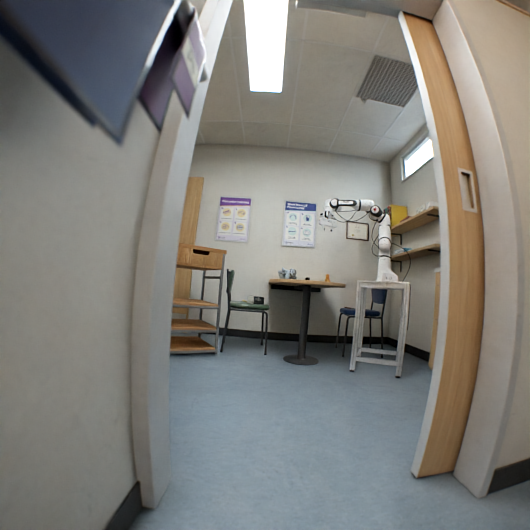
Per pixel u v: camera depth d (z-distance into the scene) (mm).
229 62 1863
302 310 2258
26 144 204
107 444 385
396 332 2899
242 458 773
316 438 935
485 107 598
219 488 601
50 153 245
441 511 451
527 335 518
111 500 359
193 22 342
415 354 2391
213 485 611
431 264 2301
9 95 163
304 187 3296
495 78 603
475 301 662
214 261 2226
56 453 251
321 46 1607
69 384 305
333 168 3322
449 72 748
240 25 1458
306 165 3326
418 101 2007
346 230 3233
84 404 336
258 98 2363
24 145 202
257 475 682
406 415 1102
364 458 772
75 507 258
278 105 2458
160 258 558
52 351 276
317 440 919
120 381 461
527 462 468
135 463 485
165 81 400
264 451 829
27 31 91
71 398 306
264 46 1608
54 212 272
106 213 397
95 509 304
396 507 502
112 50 179
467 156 709
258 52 1675
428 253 2272
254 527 460
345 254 3211
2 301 197
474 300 662
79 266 337
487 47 621
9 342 204
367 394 1427
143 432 494
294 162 3331
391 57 1570
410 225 2560
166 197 554
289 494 595
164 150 556
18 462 184
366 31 1380
